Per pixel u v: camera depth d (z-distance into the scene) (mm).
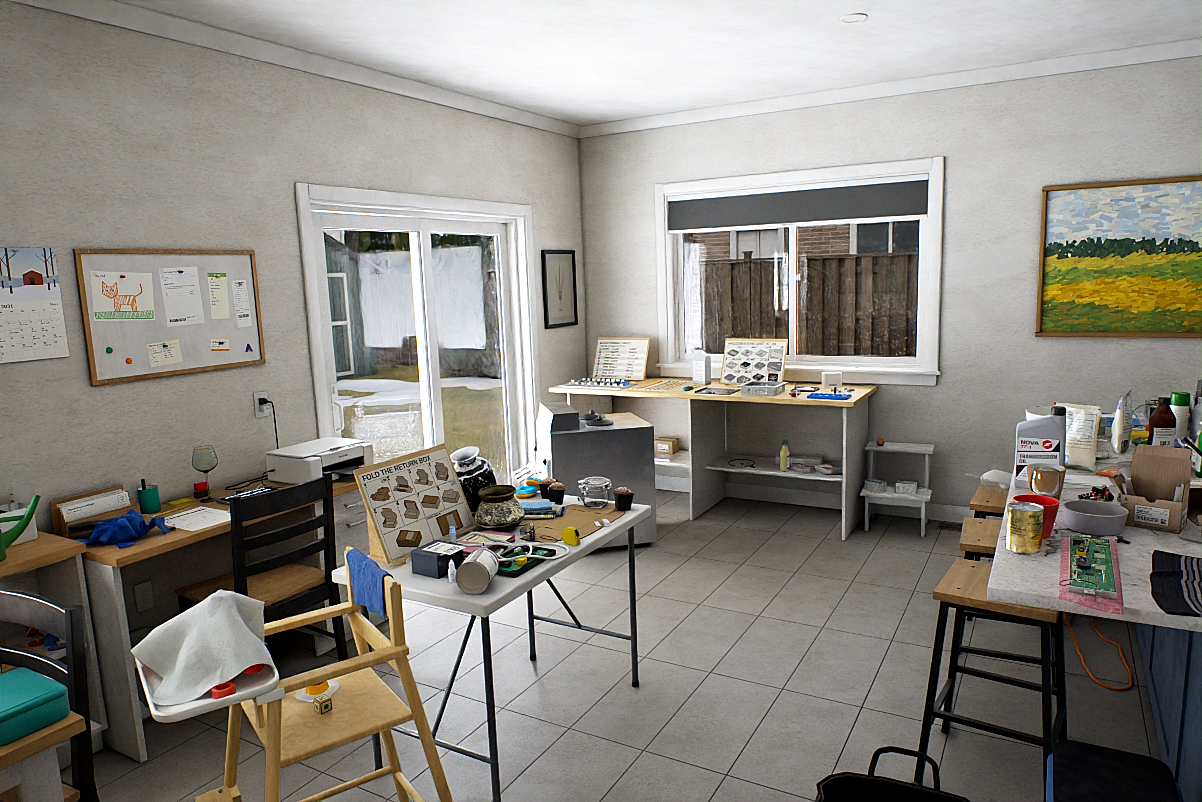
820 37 3816
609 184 5895
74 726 1646
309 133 3842
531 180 5462
